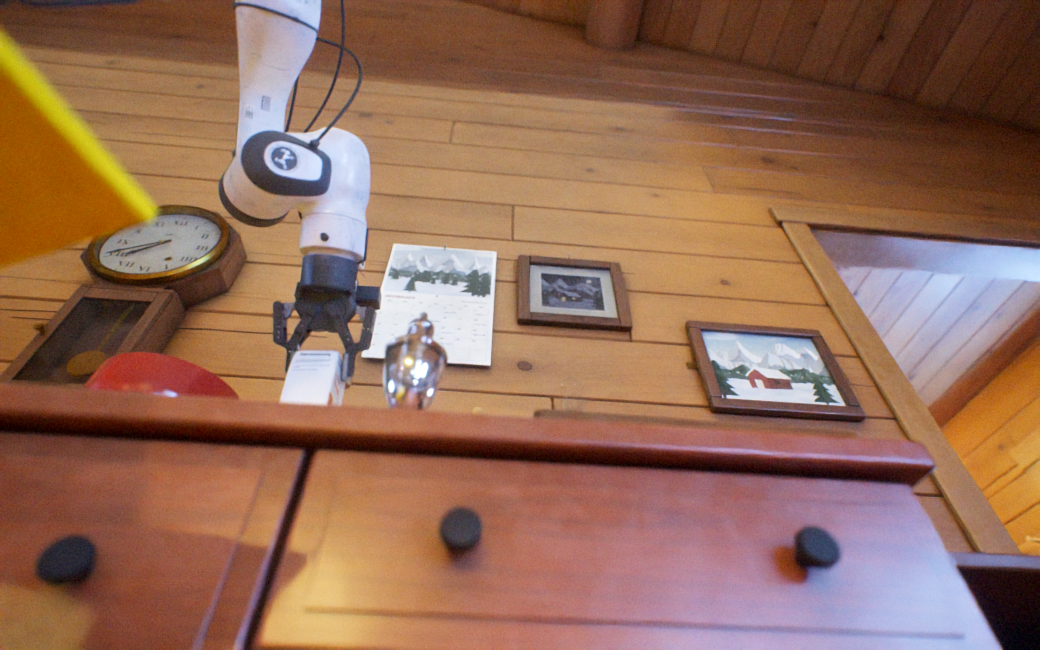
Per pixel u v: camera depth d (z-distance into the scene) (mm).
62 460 469
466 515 435
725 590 440
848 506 505
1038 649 817
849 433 593
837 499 512
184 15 2662
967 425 2993
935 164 2207
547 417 566
